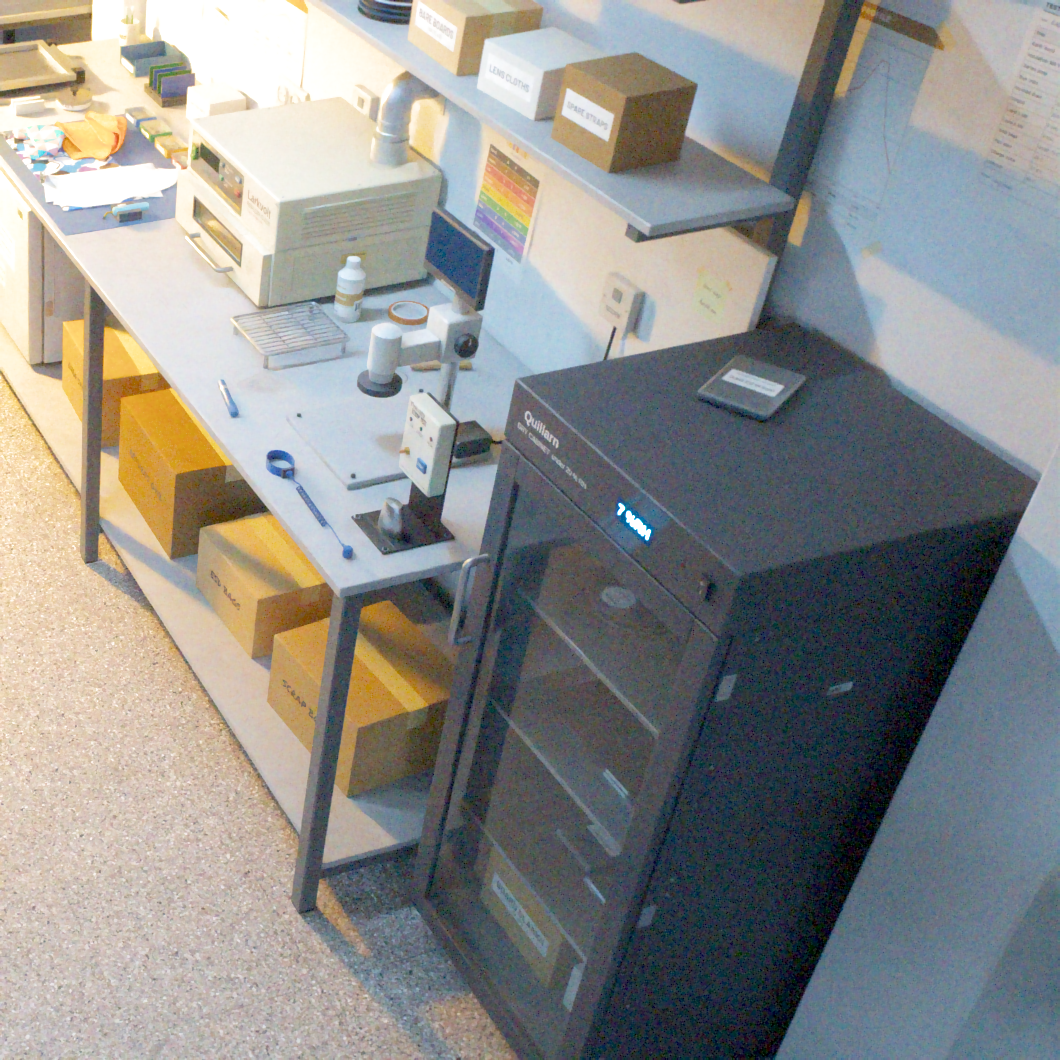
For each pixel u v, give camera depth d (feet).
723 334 9.142
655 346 9.714
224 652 12.490
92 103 14.754
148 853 11.473
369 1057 10.128
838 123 8.396
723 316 9.113
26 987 10.563
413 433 9.231
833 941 8.982
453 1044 10.201
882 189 8.221
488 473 10.005
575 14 10.204
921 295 8.130
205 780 12.039
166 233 12.662
